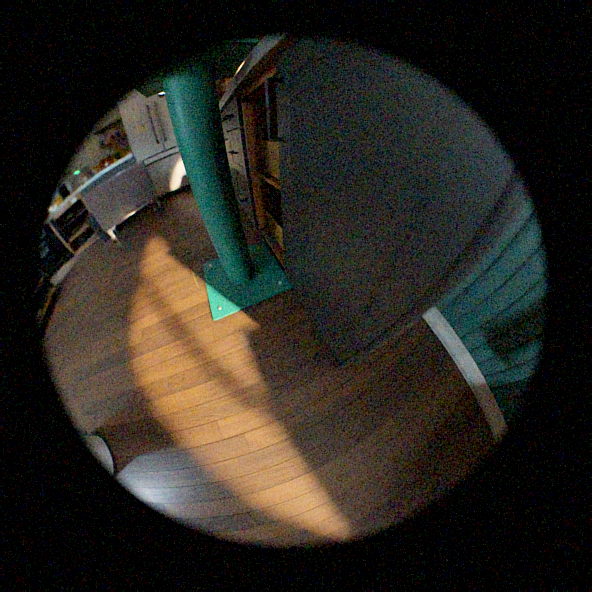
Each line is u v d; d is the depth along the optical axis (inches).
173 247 42.82
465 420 14.52
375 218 7.47
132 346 24.10
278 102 8.34
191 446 15.45
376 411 19.28
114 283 34.70
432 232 4.81
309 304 23.22
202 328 27.68
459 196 3.19
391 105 3.23
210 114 9.88
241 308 29.76
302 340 26.79
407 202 5.38
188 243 43.43
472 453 9.70
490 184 2.00
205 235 45.35
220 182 16.72
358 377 22.78
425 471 11.19
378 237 7.86
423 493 8.48
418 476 10.99
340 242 11.23
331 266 13.76
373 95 3.43
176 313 29.38
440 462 11.31
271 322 28.70
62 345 19.26
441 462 11.24
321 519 8.99
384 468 13.41
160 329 27.01
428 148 3.29
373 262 8.99
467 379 18.86
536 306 6.33
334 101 5.09
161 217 58.15
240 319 28.98
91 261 44.04
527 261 7.07
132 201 38.69
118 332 25.51
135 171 33.33
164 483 10.04
